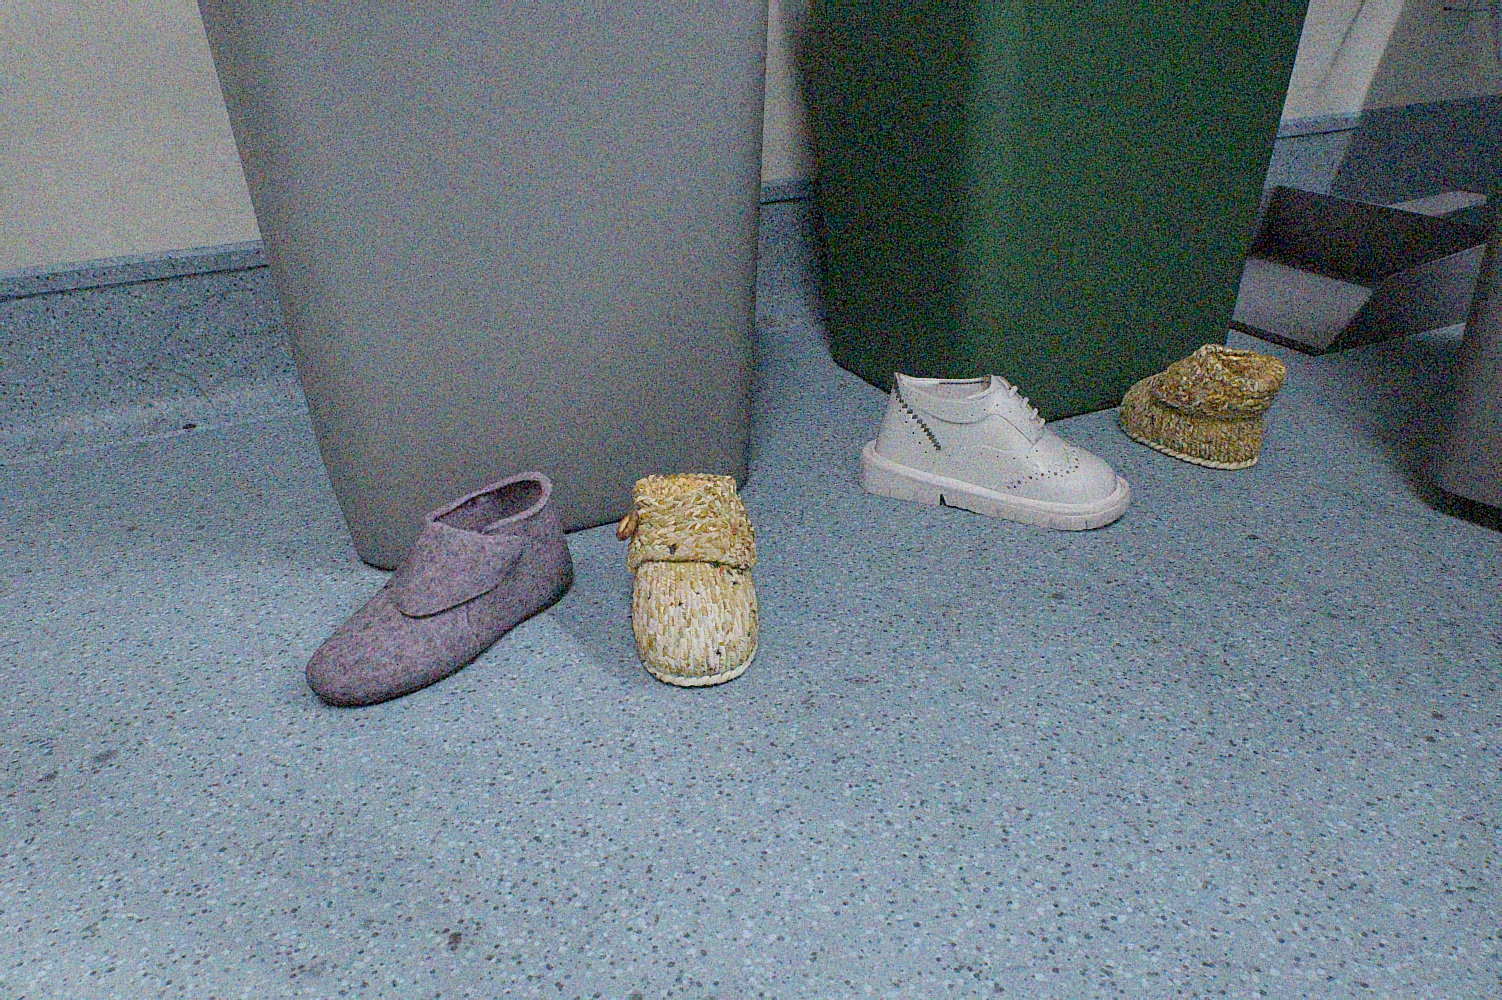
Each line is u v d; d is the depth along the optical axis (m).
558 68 0.502
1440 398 0.753
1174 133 0.671
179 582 0.575
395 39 0.468
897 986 0.343
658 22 0.512
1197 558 0.570
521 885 0.383
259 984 0.349
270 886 0.386
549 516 0.532
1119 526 0.603
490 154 0.505
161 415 0.760
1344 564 0.561
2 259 0.698
